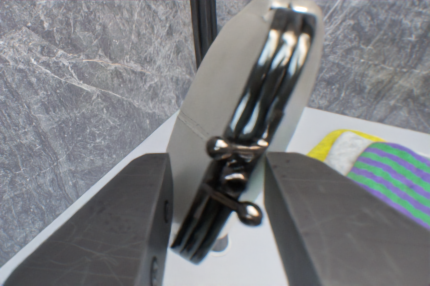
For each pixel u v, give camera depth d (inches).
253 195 3.84
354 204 2.31
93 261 2.30
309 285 1.97
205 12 19.70
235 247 13.03
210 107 3.50
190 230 2.83
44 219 17.21
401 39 13.44
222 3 19.79
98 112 17.43
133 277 2.07
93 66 15.94
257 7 3.45
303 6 3.20
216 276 12.25
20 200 15.44
